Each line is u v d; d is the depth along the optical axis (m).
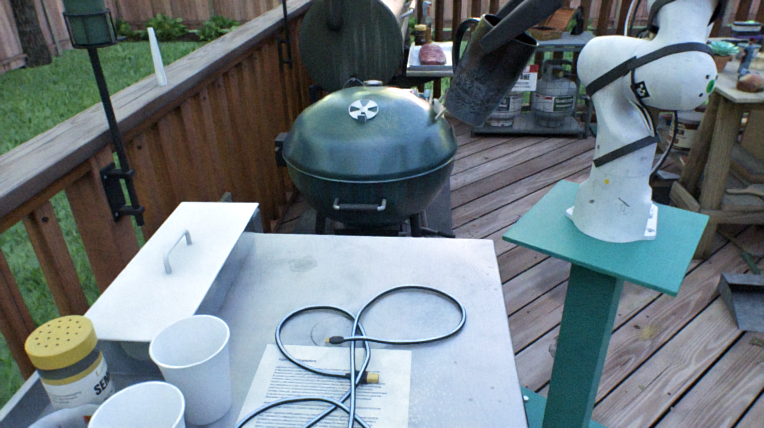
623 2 3.881
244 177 2.265
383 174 1.506
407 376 0.707
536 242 1.091
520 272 2.415
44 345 0.586
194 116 1.852
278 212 2.714
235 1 11.134
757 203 2.346
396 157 1.516
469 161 3.532
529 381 1.843
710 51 0.896
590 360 1.255
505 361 0.729
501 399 0.672
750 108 2.266
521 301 2.229
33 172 1.008
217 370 0.614
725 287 2.189
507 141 3.849
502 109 3.859
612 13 10.632
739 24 2.700
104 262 1.338
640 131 0.998
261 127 2.468
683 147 2.825
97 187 1.232
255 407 0.667
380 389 0.689
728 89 2.182
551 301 2.226
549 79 3.803
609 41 0.993
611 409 1.731
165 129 1.545
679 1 0.918
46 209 1.070
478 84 0.660
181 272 0.795
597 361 1.245
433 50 2.638
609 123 1.012
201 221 0.932
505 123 3.828
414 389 0.689
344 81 2.482
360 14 2.331
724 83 2.261
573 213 1.162
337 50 2.414
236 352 0.755
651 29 0.998
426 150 1.559
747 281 2.178
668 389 1.799
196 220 0.935
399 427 0.636
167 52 9.401
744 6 3.804
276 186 2.799
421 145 1.553
